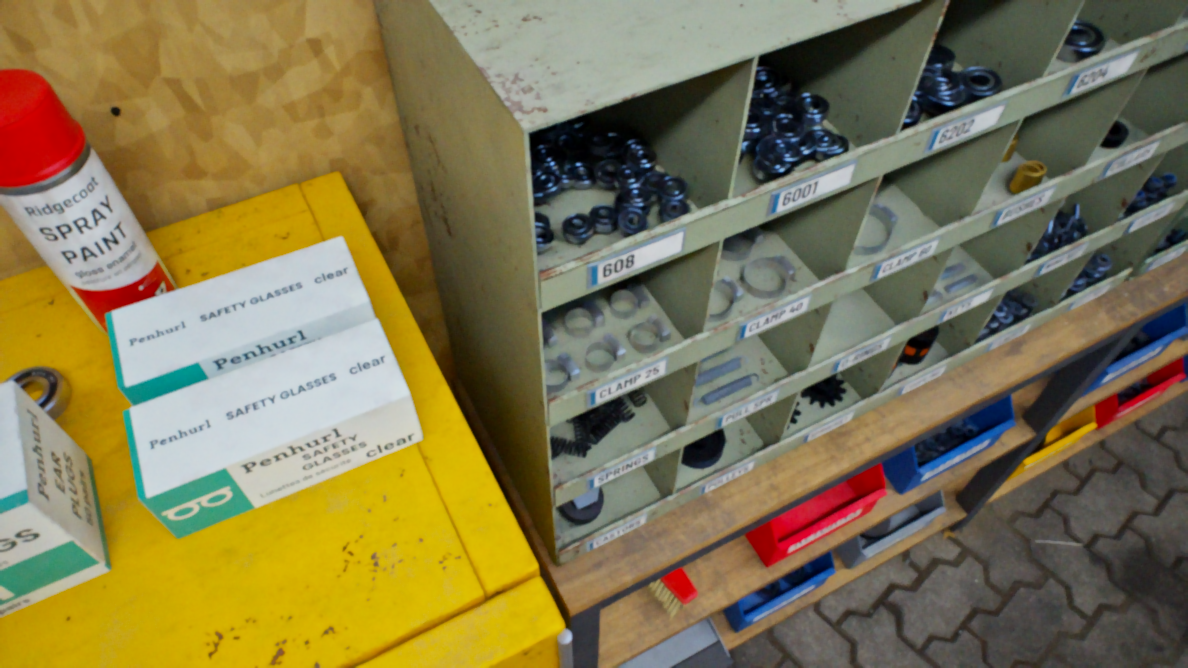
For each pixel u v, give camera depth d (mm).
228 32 623
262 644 501
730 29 485
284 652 498
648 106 620
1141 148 836
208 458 509
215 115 666
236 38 630
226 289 590
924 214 818
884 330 923
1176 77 841
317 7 642
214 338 564
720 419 829
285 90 679
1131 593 1654
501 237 567
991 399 1089
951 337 1073
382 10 637
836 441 1016
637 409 862
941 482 1345
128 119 636
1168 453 1838
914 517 1648
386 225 838
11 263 676
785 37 480
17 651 499
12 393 490
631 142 619
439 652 502
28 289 668
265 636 504
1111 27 732
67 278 583
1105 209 969
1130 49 673
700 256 637
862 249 780
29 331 643
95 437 586
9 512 447
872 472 1260
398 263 885
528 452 801
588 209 610
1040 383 1460
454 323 922
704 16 493
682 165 606
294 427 522
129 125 639
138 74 615
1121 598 1645
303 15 641
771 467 995
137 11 583
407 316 651
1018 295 1109
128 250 589
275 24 636
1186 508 1759
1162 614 1626
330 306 580
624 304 751
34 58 574
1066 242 981
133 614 512
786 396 873
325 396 536
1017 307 1101
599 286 566
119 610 513
